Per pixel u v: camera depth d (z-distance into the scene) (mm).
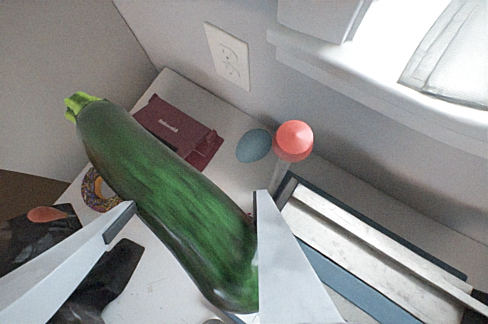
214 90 545
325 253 354
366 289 340
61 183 1452
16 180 1471
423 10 241
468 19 231
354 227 359
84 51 469
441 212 437
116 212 133
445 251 460
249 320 411
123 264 484
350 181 498
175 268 481
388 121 309
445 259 457
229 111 551
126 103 624
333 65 239
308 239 360
